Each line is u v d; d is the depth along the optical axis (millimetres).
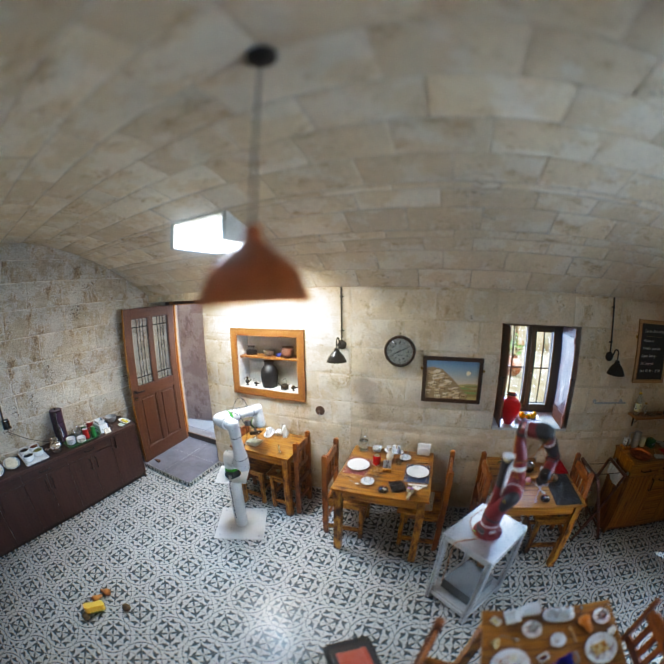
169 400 4096
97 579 1611
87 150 957
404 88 796
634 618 764
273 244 2396
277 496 3250
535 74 560
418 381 2743
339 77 764
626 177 869
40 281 2327
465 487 2706
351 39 578
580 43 349
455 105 840
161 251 2660
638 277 1613
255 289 617
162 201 1748
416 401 2776
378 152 1245
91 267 2954
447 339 2594
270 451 2892
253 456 2932
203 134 1075
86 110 668
